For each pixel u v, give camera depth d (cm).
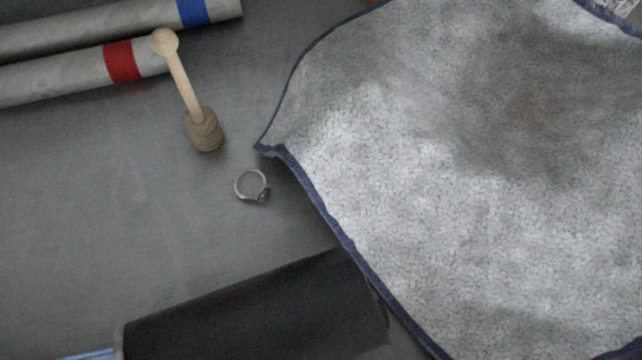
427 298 30.9
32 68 34.0
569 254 29.0
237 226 33.3
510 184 29.2
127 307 31.6
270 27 37.9
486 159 30.6
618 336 29.3
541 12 35.0
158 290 32.0
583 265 29.0
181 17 36.0
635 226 29.2
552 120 33.4
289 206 33.7
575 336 30.2
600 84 35.3
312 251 32.8
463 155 30.0
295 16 38.2
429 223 30.4
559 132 32.3
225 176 34.3
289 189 34.1
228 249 32.8
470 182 29.1
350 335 23.9
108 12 35.4
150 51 34.6
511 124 33.6
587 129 31.6
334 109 28.5
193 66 36.8
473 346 29.6
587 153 30.5
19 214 33.4
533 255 29.7
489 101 34.3
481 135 32.5
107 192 33.9
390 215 30.3
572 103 34.1
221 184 34.1
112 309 31.6
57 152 34.7
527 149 31.8
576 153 30.7
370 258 30.9
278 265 32.5
